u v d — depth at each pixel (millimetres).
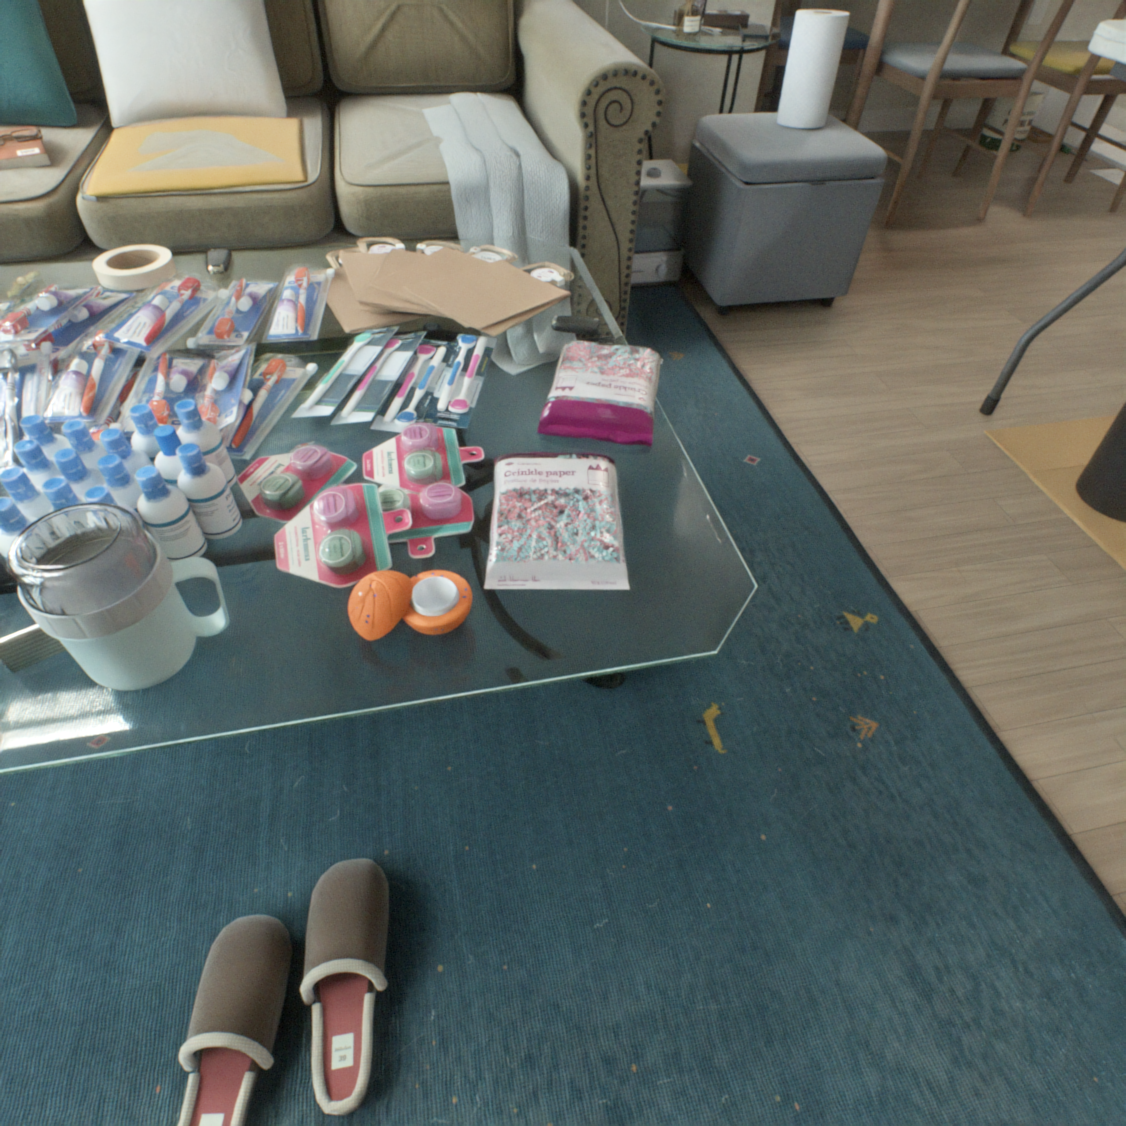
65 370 952
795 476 1514
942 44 2152
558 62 1570
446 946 875
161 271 1123
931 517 1456
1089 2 3079
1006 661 1210
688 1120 766
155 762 1028
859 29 2962
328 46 1816
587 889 926
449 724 1086
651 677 1157
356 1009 806
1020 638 1246
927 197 2708
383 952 846
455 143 1600
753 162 1716
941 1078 799
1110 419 1706
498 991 844
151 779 1011
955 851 974
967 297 2143
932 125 3302
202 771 1021
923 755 1071
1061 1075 803
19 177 1442
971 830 993
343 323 1059
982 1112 779
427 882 926
